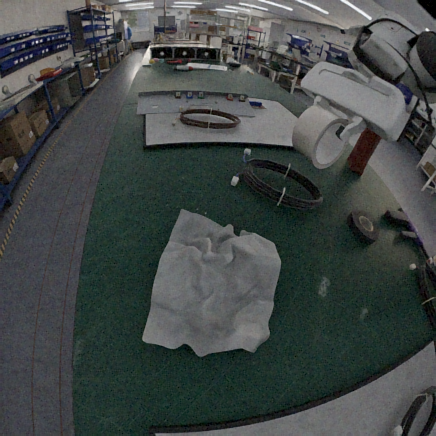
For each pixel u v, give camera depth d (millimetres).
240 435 186
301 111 723
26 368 862
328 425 180
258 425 192
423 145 3613
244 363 241
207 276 266
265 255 255
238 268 275
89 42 2944
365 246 342
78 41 3121
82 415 199
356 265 318
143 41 8001
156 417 206
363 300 282
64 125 2287
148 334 237
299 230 354
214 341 229
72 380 222
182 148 476
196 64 1168
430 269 282
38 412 748
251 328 231
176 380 230
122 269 306
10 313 1013
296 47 5480
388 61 101
